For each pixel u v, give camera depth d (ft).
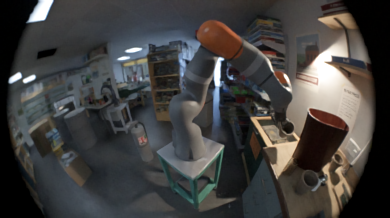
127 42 8.734
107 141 6.591
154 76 8.342
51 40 1.668
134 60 22.520
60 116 4.933
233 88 7.799
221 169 4.481
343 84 0.729
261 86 1.294
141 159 5.261
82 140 5.097
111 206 2.337
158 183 3.898
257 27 3.273
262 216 1.161
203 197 2.752
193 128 2.098
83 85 13.607
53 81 6.802
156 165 4.915
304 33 1.761
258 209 1.452
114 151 5.669
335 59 0.667
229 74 9.893
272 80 1.142
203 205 2.898
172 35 9.401
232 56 1.168
